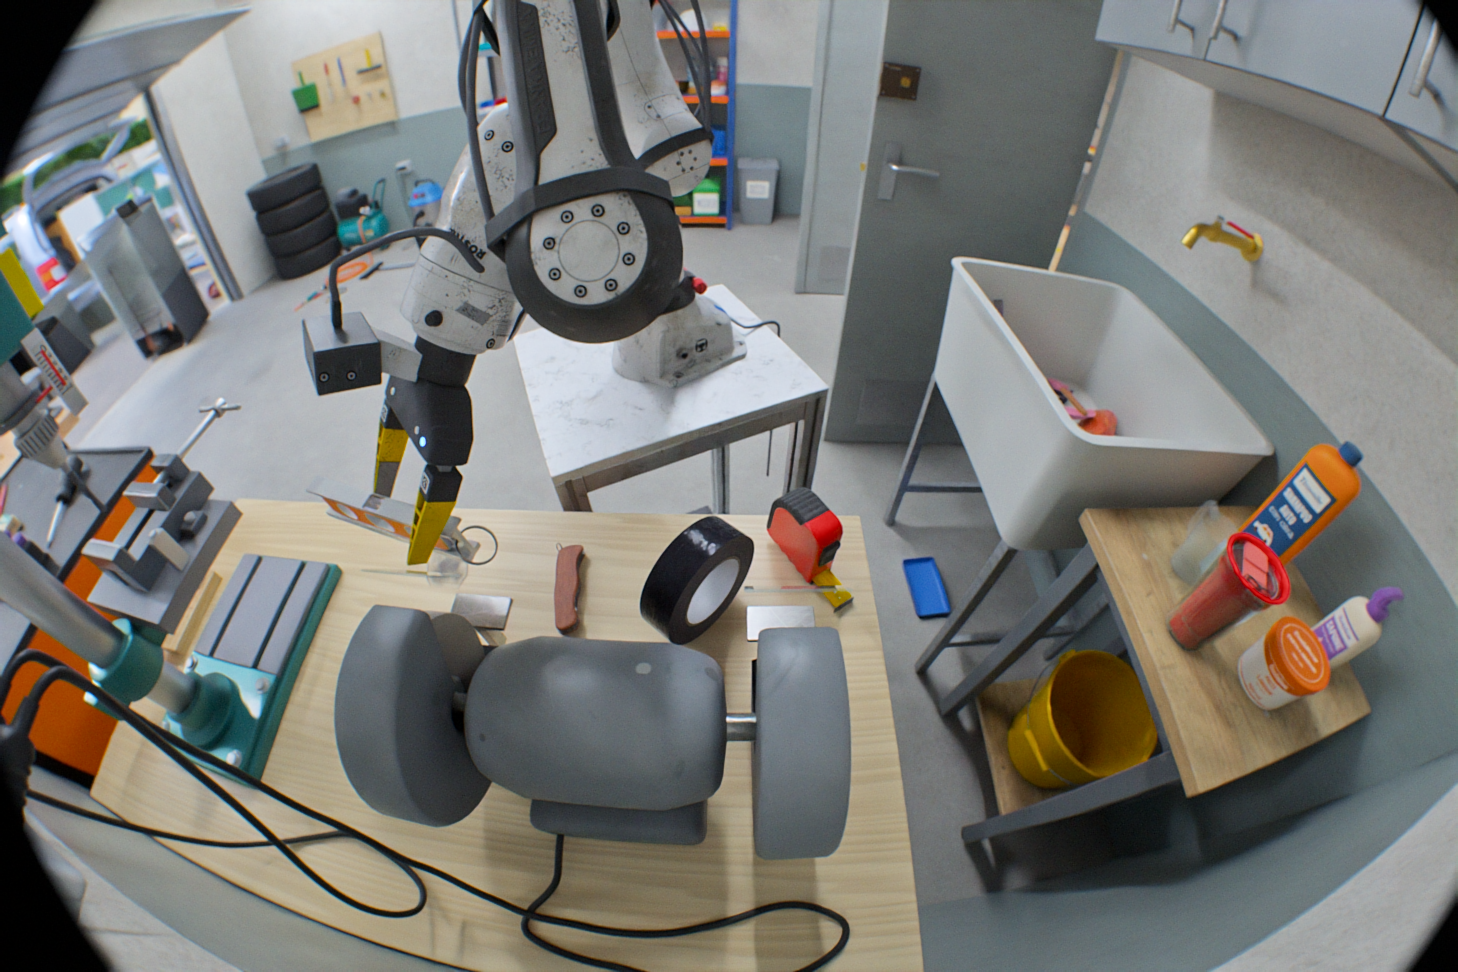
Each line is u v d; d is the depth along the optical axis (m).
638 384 0.751
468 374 0.355
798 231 3.460
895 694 1.258
